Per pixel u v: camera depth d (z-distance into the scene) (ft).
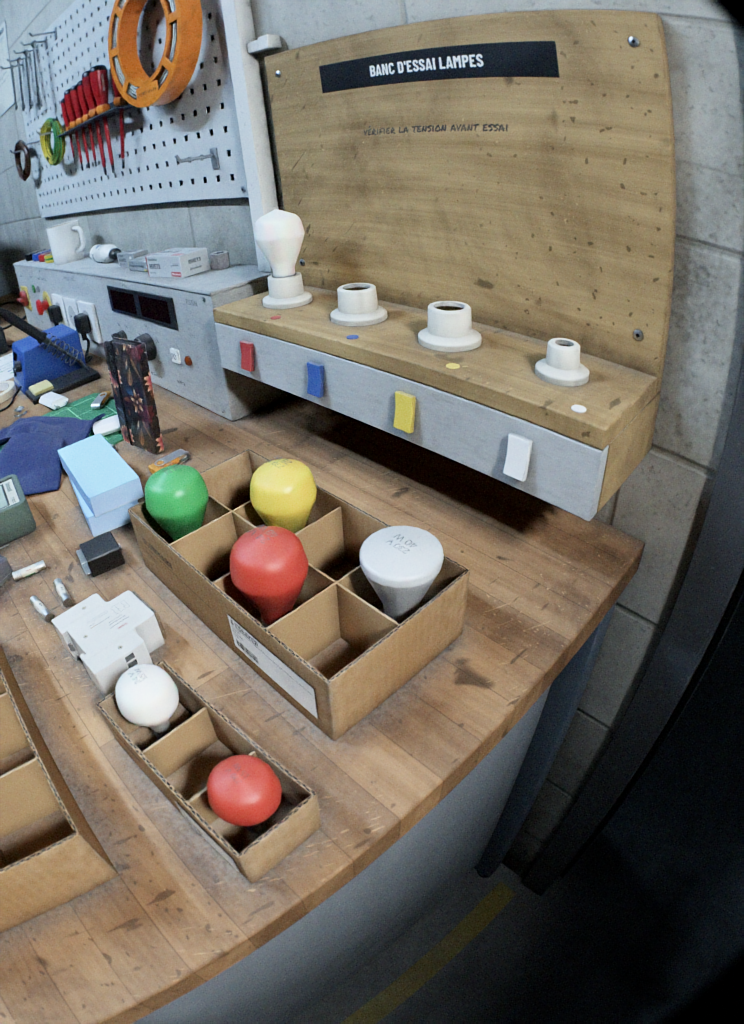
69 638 1.564
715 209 1.069
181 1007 1.302
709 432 1.375
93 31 2.891
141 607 1.603
